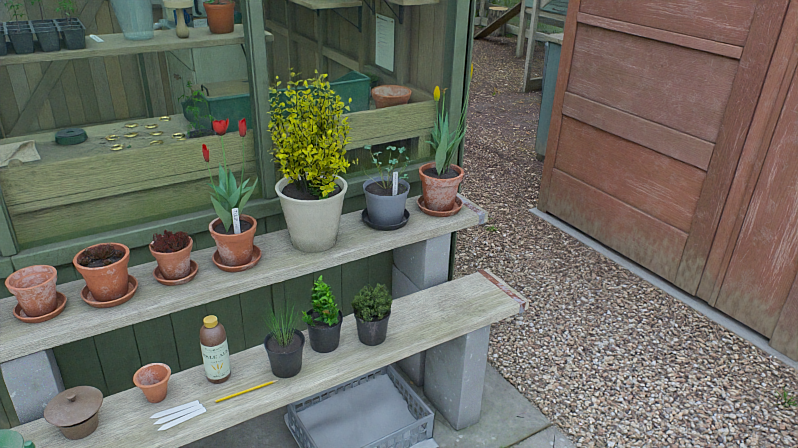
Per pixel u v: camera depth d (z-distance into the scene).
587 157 3.182
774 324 2.503
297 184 1.751
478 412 2.103
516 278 2.940
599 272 3.015
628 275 2.990
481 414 2.164
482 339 1.935
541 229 3.411
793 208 2.331
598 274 2.994
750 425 2.165
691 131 2.636
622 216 3.054
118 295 1.547
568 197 3.350
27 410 1.484
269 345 1.608
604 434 2.111
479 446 2.038
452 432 2.088
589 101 3.067
